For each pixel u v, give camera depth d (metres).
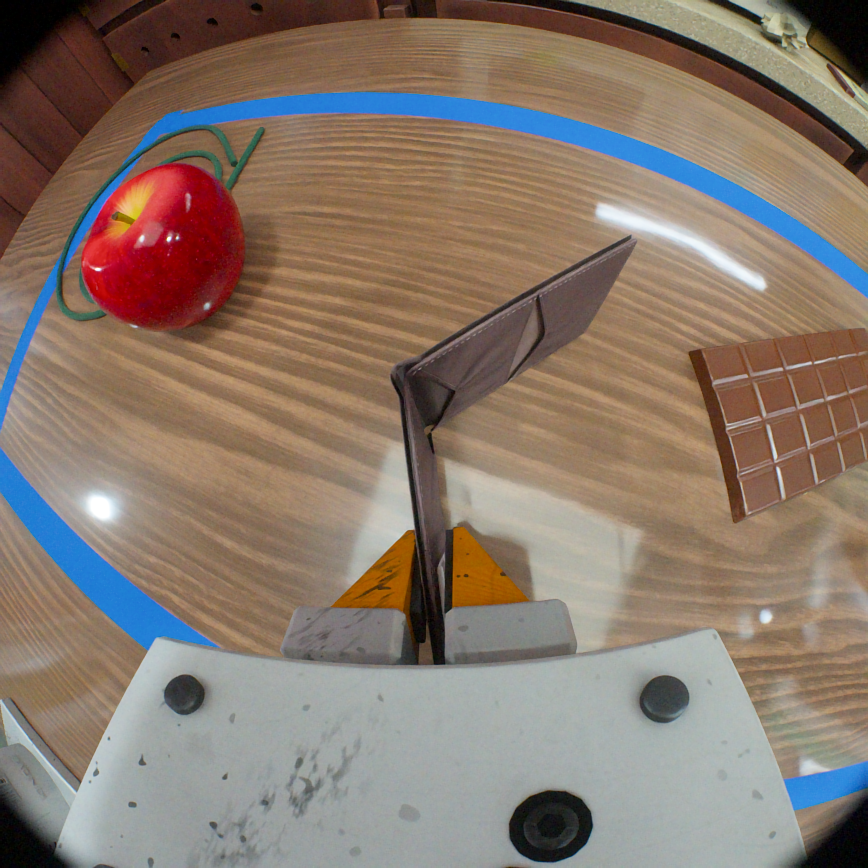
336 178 0.180
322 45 0.228
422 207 0.170
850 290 0.143
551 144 0.175
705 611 0.125
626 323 0.150
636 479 0.138
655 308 0.151
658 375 0.145
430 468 0.105
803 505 0.127
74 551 0.153
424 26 0.222
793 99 0.185
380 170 0.179
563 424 0.145
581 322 0.130
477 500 0.142
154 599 0.145
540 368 0.150
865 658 0.102
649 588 0.129
